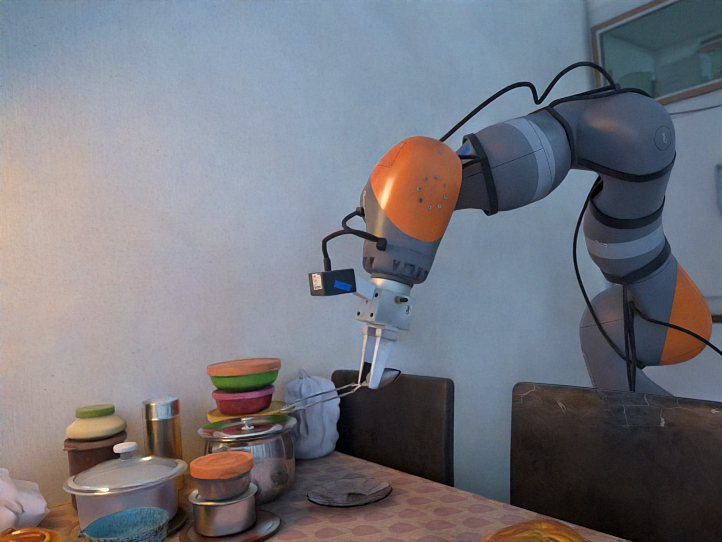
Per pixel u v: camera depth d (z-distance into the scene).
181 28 1.416
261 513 1.001
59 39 1.255
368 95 1.736
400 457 1.284
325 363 1.590
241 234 1.472
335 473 1.222
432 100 1.887
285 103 1.571
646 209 1.007
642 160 0.935
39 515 0.994
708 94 2.074
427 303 1.817
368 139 1.726
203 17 1.450
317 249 1.599
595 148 0.973
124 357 1.291
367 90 1.735
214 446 1.052
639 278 1.081
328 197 1.631
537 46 2.228
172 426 1.180
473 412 1.902
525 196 0.903
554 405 1.039
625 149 0.938
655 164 0.941
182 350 1.367
